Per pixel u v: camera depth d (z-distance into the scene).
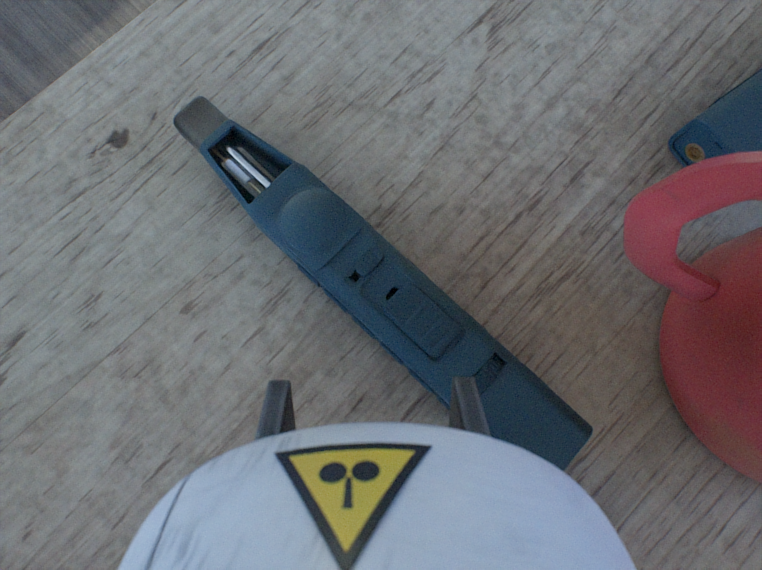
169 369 0.165
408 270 0.152
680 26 0.192
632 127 0.184
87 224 0.173
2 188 0.175
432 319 0.148
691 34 0.191
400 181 0.178
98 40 1.021
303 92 0.184
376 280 0.152
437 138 0.182
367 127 0.182
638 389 0.166
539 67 0.188
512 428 0.144
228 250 0.173
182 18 0.189
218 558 0.059
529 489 0.068
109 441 0.160
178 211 0.175
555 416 0.145
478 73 0.187
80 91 0.183
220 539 0.061
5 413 0.161
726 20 0.193
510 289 0.172
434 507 0.061
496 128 0.183
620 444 0.163
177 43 0.187
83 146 0.179
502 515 0.062
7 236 0.172
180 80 0.184
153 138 0.180
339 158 0.180
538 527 0.062
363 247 0.153
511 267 0.173
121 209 0.175
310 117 0.182
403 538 0.058
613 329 0.170
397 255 0.154
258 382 0.164
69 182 0.176
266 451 0.073
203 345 0.166
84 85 0.183
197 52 0.186
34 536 0.155
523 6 0.192
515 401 0.145
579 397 0.165
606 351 0.168
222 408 0.163
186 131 0.165
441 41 0.189
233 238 0.173
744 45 0.191
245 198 0.172
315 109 0.183
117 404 0.162
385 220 0.176
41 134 0.179
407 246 0.174
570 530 0.064
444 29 0.190
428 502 0.062
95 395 0.163
